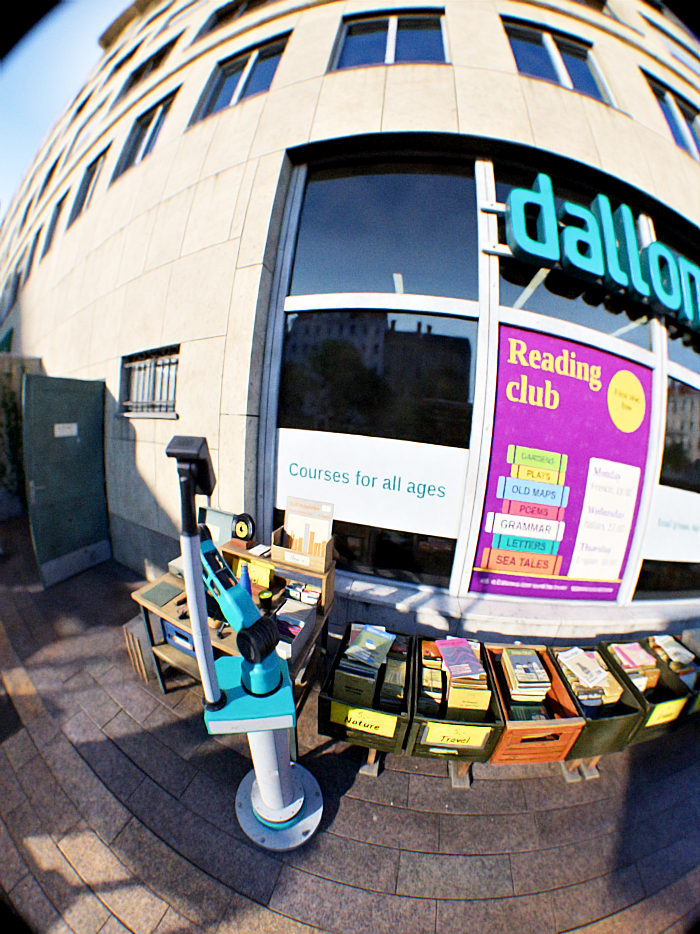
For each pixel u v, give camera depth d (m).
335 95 1.477
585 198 1.452
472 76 1.183
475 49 1.072
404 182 1.827
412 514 2.109
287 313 2.129
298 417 3.647
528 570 1.960
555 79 1.047
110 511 2.652
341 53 1.469
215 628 1.221
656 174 0.911
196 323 2.043
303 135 1.612
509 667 1.236
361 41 1.386
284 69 1.483
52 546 1.870
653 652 1.033
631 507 1.683
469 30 0.997
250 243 1.851
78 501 2.235
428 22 1.154
